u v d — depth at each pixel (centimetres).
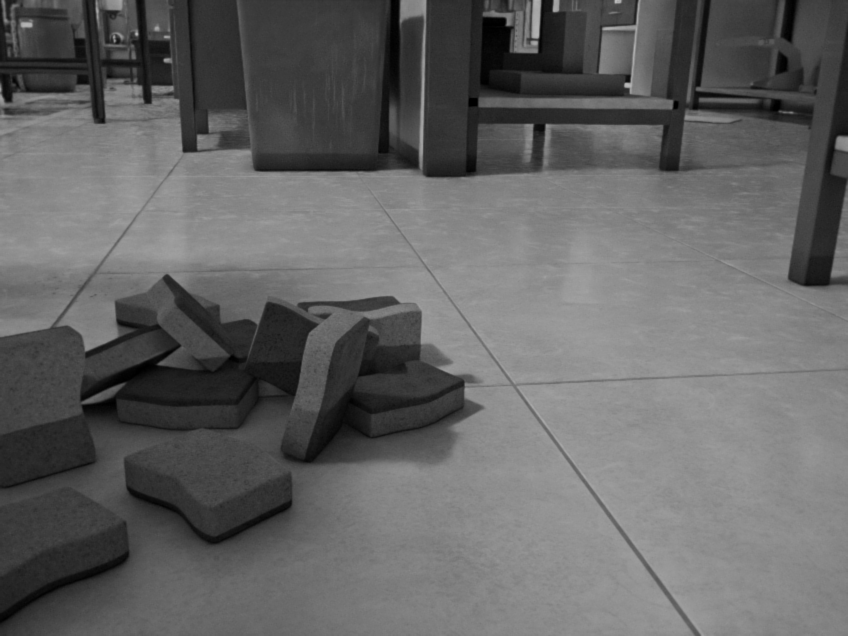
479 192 184.7
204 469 55.2
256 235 137.1
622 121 220.1
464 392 75.7
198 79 238.1
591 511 56.5
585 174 216.4
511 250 131.0
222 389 68.2
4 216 147.5
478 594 47.6
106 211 154.2
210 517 51.1
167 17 773.9
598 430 68.7
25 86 514.0
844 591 48.6
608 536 53.6
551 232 144.9
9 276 109.8
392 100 262.9
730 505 57.6
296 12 197.2
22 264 115.9
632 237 142.4
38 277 109.6
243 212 156.0
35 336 57.5
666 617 46.0
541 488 59.3
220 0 233.0
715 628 45.1
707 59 504.5
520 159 244.0
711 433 68.6
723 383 79.3
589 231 146.4
